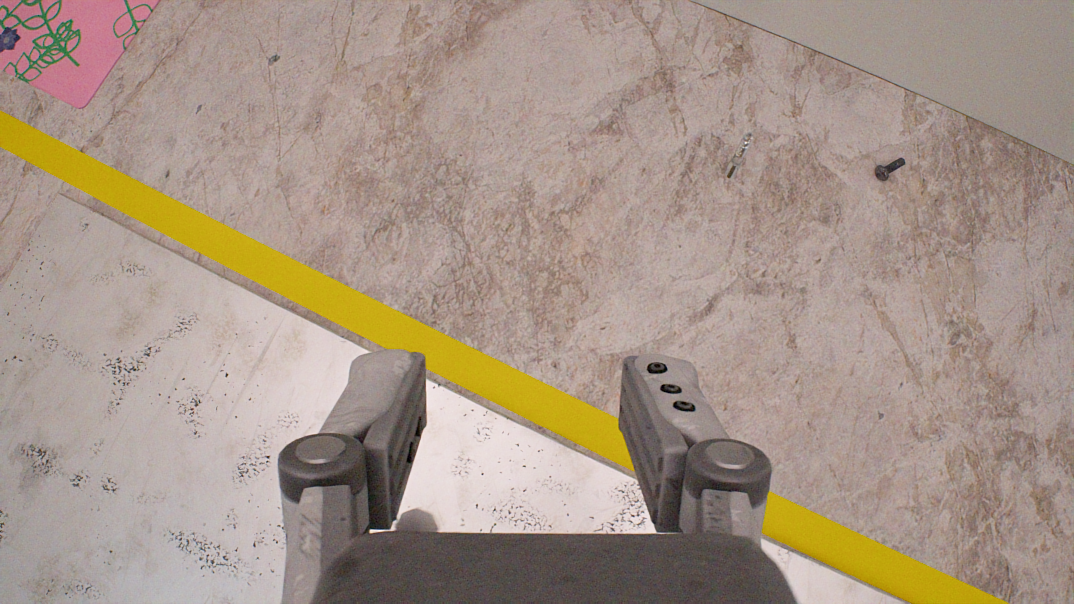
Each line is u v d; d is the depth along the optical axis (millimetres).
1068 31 314
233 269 400
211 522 358
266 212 408
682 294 386
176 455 367
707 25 425
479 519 354
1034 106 370
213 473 364
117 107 430
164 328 384
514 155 410
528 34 428
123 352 382
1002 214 390
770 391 372
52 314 389
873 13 368
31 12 450
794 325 380
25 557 357
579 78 420
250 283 398
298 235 403
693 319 383
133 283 391
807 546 352
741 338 379
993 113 391
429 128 416
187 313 386
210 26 440
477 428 365
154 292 389
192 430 370
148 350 381
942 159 399
